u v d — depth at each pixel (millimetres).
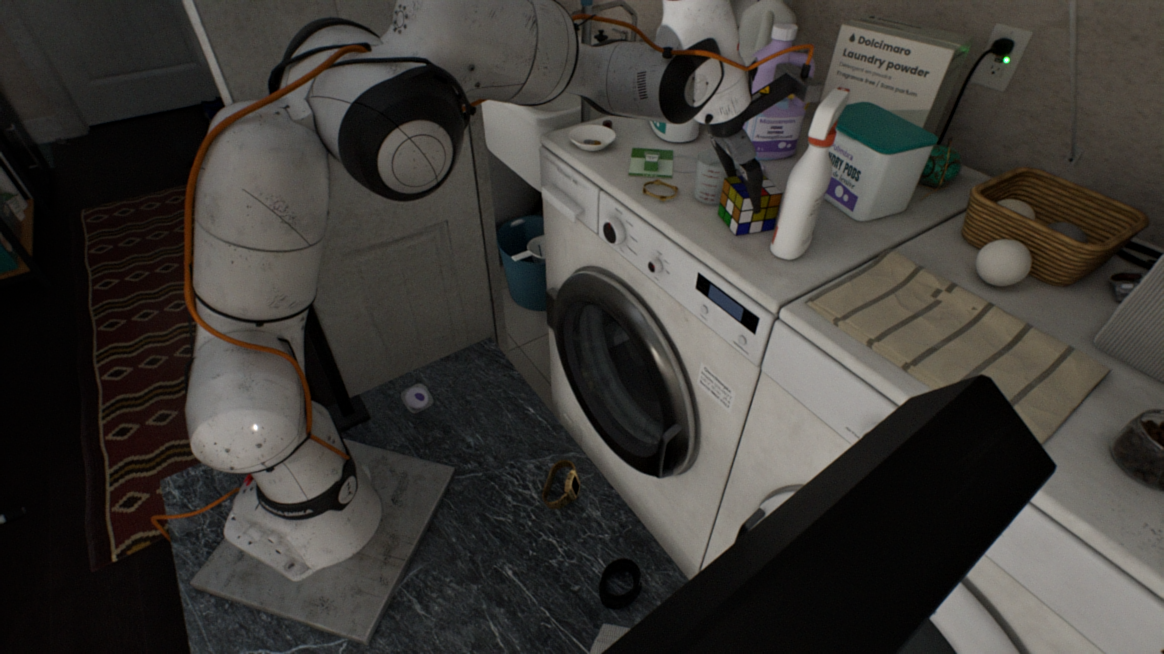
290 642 777
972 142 1290
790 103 1151
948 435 136
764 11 1287
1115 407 727
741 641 103
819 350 832
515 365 2124
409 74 487
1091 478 652
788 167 1182
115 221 2787
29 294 2396
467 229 1325
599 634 785
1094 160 1123
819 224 1028
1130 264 948
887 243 986
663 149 1236
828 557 115
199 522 902
